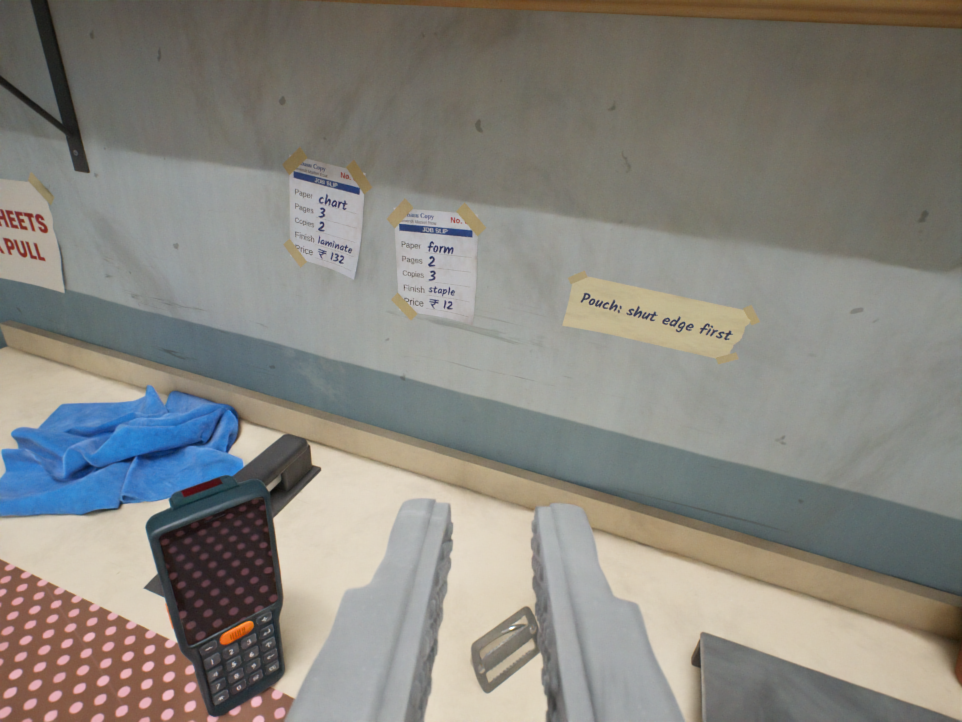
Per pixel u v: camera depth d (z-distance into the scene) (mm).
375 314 585
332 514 568
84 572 481
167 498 570
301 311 620
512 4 392
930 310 404
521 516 588
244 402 695
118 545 510
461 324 552
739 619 491
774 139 393
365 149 509
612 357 509
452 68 451
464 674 424
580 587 85
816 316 433
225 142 560
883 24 343
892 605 496
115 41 555
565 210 467
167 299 691
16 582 464
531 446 586
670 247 450
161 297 693
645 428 528
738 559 533
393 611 79
